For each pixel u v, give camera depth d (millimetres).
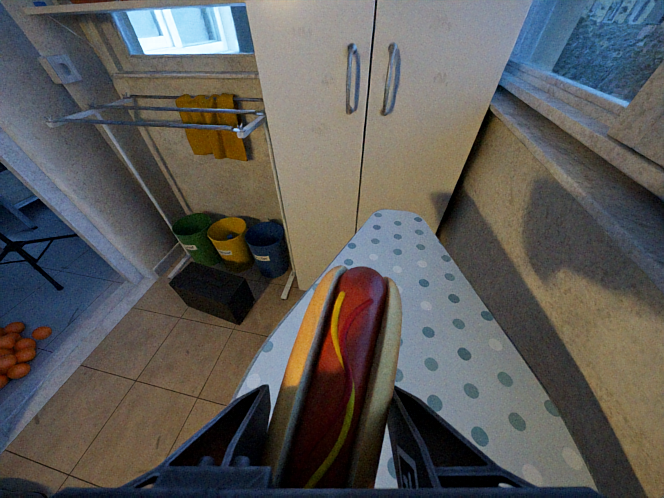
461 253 730
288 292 1382
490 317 311
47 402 1016
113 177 1157
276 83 623
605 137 307
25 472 856
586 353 296
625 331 256
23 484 833
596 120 354
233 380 1065
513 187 504
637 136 270
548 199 398
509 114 490
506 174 538
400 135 650
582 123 346
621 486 239
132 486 68
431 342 290
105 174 1121
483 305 324
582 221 328
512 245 480
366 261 387
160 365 1118
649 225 232
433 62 527
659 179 239
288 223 984
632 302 254
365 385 95
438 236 992
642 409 231
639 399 235
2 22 759
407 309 323
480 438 223
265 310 1317
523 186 470
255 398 103
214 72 965
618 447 247
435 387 255
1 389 1056
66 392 1043
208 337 1212
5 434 938
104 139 1096
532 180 446
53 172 967
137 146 1251
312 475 85
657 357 226
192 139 1150
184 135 1212
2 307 1367
